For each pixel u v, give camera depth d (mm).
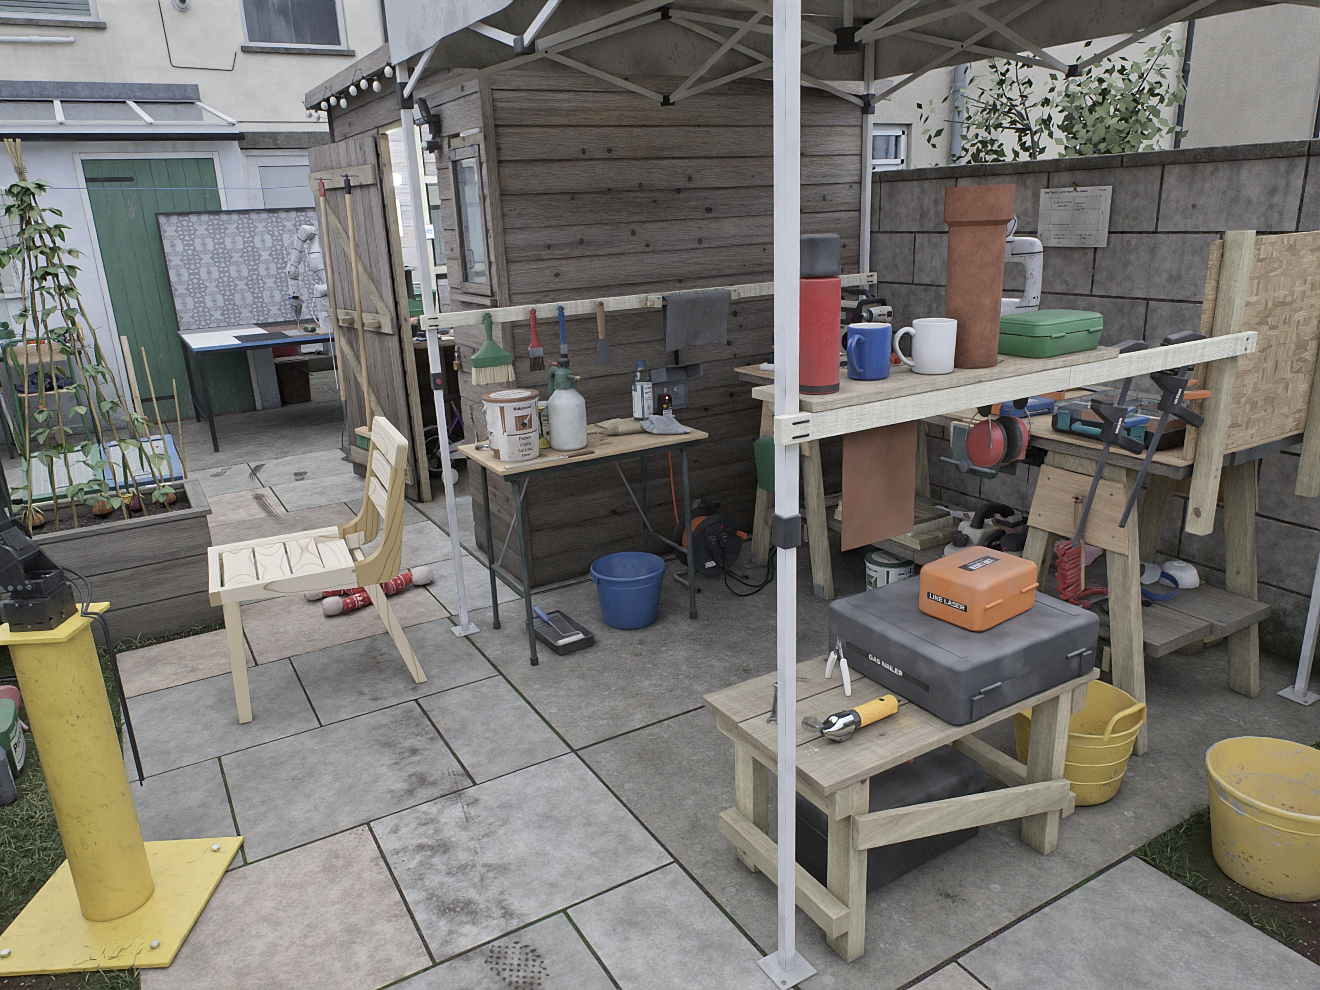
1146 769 2535
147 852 2356
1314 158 2761
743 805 2188
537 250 3571
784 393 1550
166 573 3572
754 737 1927
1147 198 3216
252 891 2224
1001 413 2819
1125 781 2488
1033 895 2101
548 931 2060
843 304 3852
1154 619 2687
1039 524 2717
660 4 2316
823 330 1570
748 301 4125
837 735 1874
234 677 2925
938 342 1710
